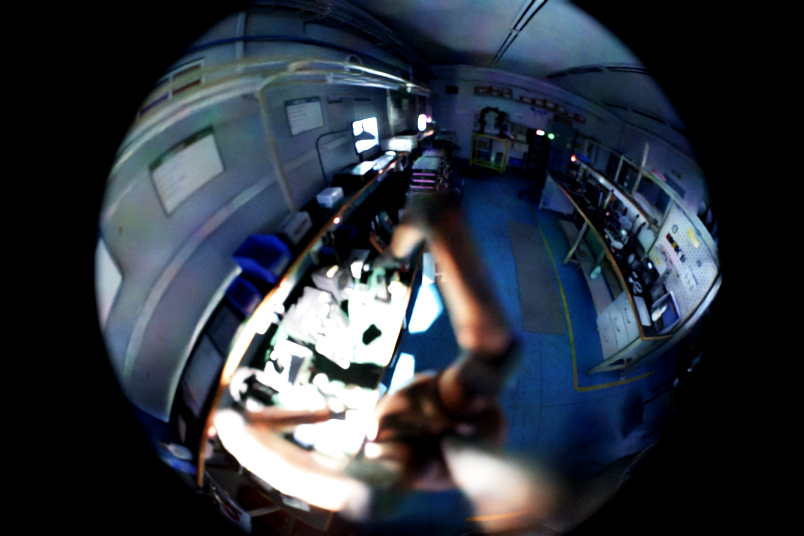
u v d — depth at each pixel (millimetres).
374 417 396
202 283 529
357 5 499
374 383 739
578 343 1325
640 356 718
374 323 950
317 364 795
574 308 1598
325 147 1164
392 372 1393
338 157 1377
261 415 275
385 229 1499
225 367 400
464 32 1196
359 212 1718
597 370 975
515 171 4506
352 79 790
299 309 864
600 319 1120
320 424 357
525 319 1606
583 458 520
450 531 354
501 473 61
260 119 549
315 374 759
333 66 867
